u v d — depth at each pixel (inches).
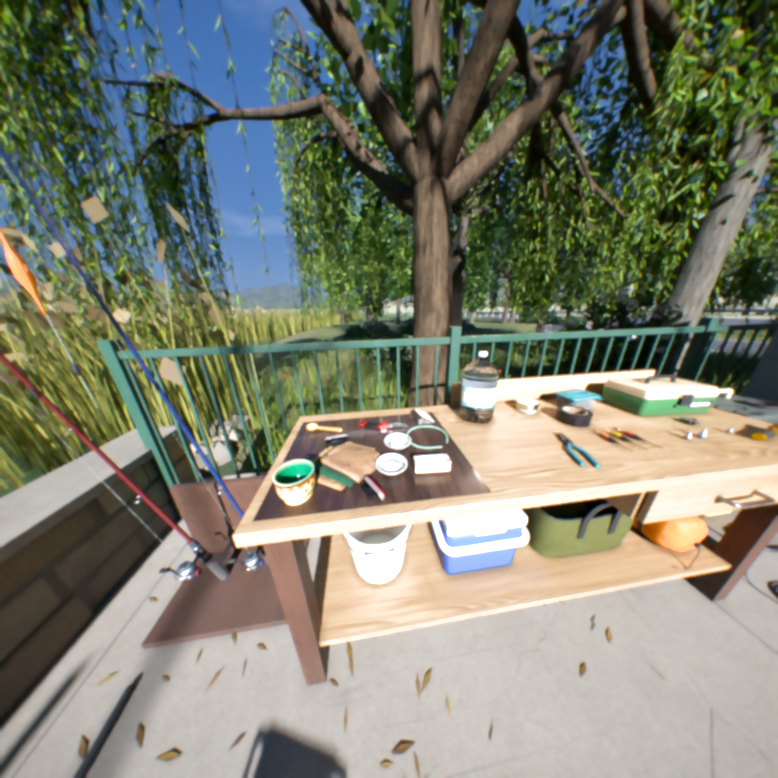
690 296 121.65
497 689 30.26
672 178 120.69
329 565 37.76
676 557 37.42
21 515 33.71
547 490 22.67
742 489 27.02
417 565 37.37
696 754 25.50
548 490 22.66
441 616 31.04
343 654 33.77
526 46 96.96
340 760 25.76
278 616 37.36
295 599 24.61
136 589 42.69
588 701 29.13
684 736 26.58
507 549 35.14
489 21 60.57
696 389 35.92
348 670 32.25
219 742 27.07
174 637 35.26
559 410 36.17
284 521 20.11
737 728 26.99
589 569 36.08
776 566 43.35
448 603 32.40
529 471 25.38
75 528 37.59
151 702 30.04
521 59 100.08
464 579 35.23
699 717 27.78
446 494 22.47
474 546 33.07
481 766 25.19
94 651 34.83
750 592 39.59
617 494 23.44
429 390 111.50
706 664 31.84
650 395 35.69
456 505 21.23
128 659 33.91
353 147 116.09
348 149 120.29
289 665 32.87
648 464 25.94
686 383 38.33
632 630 35.38
